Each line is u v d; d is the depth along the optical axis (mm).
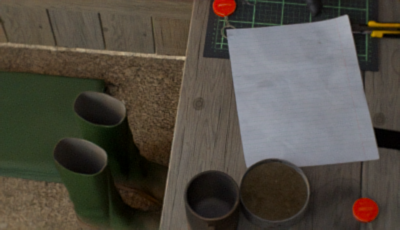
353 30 1551
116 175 2318
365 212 1374
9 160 2407
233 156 1443
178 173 1429
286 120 1474
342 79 1512
